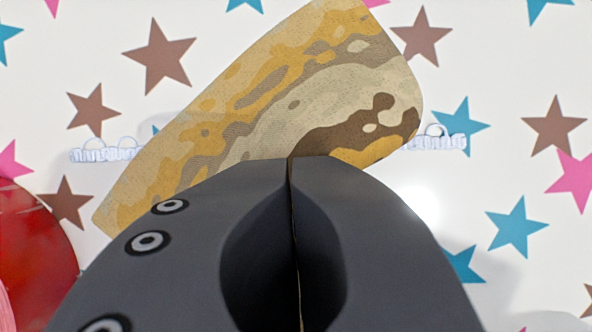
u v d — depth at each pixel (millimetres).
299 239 103
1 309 160
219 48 196
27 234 183
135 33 196
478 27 192
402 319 54
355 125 146
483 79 194
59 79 199
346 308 56
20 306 165
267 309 99
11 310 160
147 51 197
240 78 188
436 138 194
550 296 205
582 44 192
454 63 194
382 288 59
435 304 56
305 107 157
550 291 204
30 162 204
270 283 99
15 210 187
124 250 71
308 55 178
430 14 192
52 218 204
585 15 190
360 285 60
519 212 201
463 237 202
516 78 194
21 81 200
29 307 169
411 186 200
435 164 199
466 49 193
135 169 199
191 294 60
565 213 200
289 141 150
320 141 141
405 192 201
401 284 59
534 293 205
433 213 202
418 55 194
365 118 150
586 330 206
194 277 64
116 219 204
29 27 197
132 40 196
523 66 193
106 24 196
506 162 198
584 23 191
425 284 59
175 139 195
